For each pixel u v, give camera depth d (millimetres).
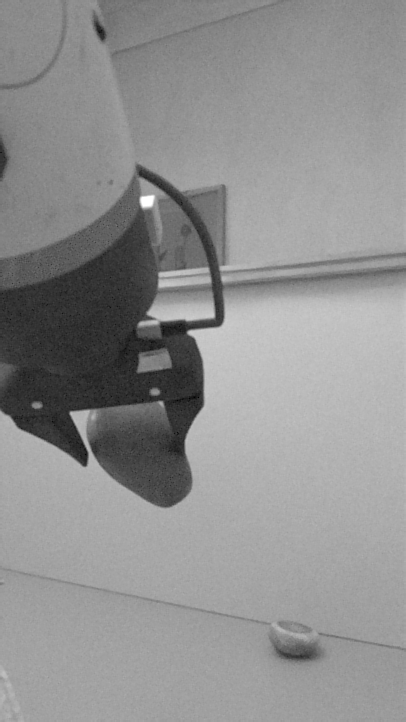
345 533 867
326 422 893
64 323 231
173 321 303
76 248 208
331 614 868
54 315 226
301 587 892
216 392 986
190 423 358
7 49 155
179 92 1770
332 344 898
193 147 1732
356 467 867
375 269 865
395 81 1470
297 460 910
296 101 1591
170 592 999
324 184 1537
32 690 698
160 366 304
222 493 967
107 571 1063
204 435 991
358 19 1527
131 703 672
